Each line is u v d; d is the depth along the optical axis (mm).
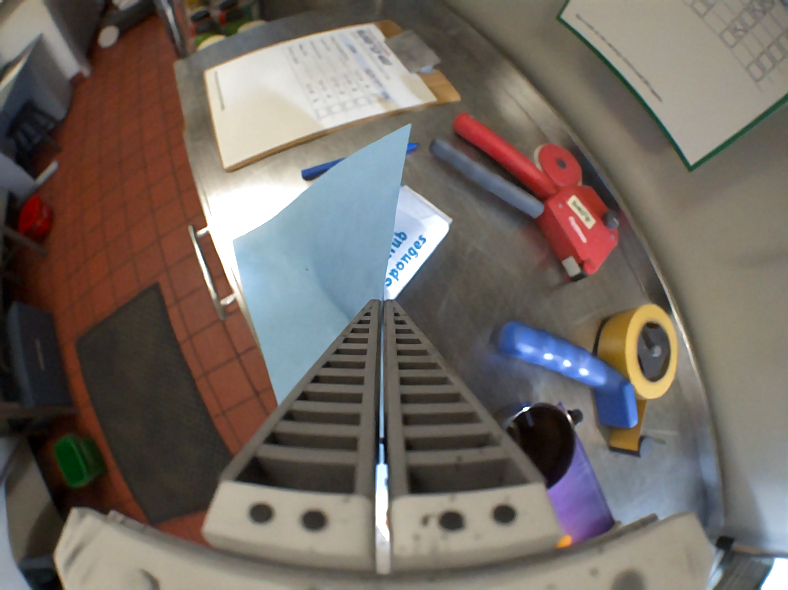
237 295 337
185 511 910
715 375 300
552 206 326
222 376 1082
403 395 82
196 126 329
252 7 662
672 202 290
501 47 389
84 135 1183
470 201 354
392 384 85
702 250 273
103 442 902
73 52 963
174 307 1104
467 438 67
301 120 345
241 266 300
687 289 316
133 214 1150
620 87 271
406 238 263
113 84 1291
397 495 50
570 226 324
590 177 369
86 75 1251
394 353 103
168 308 1098
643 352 291
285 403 74
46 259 1002
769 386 204
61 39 763
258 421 1067
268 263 302
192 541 882
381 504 269
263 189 322
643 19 163
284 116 344
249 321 333
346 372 91
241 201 316
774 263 176
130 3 1223
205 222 1199
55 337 931
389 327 122
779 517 140
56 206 1068
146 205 1170
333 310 274
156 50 1397
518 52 370
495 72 406
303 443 66
